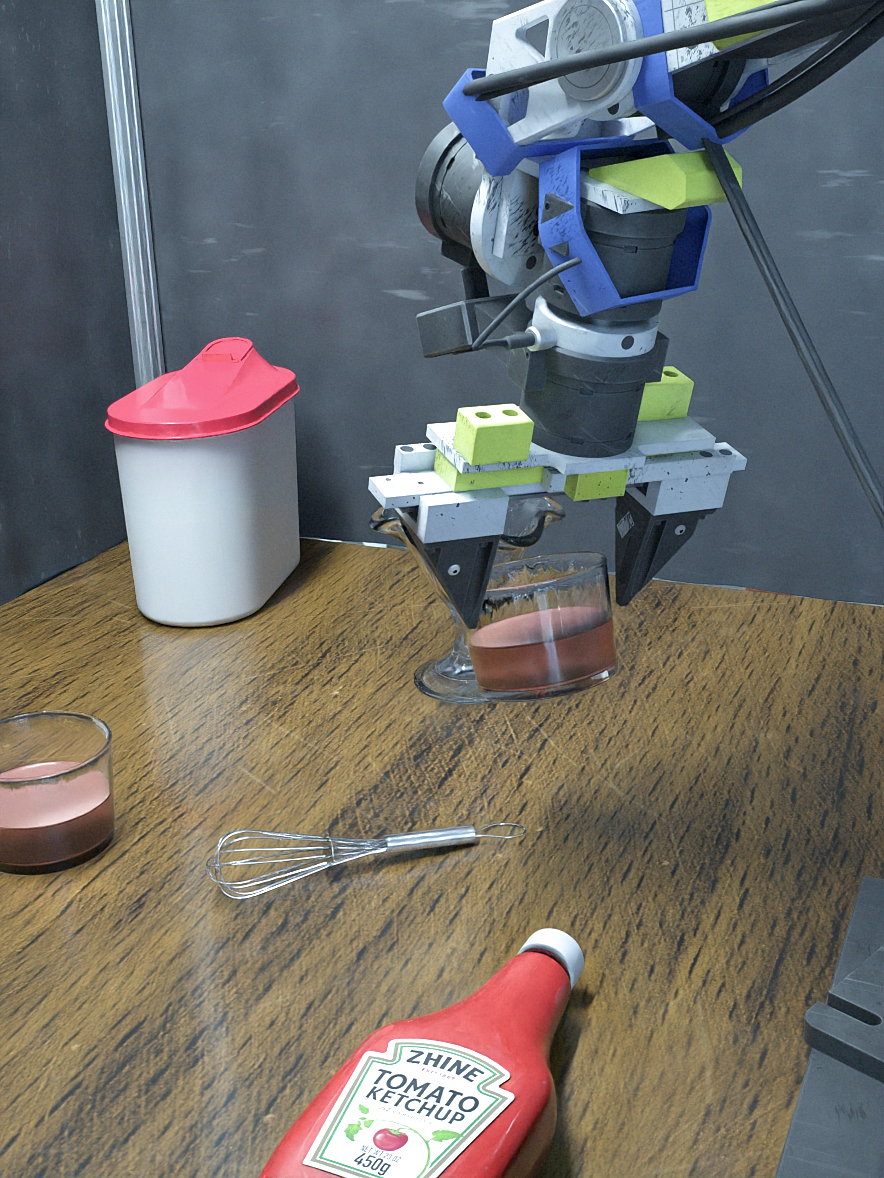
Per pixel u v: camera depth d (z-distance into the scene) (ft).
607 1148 1.871
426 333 2.432
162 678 3.300
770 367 3.516
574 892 2.431
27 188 3.671
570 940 2.152
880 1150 1.735
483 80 2.039
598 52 1.858
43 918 2.401
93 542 4.096
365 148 3.747
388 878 2.487
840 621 3.509
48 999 2.196
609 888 2.440
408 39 3.606
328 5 3.647
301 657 3.392
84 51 3.833
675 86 1.928
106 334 4.059
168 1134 1.916
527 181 2.151
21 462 3.791
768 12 1.674
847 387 3.444
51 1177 1.849
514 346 2.106
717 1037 2.071
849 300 3.375
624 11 1.854
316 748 2.953
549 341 2.135
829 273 3.375
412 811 2.701
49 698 3.215
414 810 2.704
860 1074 1.862
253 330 4.065
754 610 3.590
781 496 3.610
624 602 2.507
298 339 4.001
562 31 1.929
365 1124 1.696
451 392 3.875
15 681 3.307
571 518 3.866
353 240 3.847
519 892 2.436
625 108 1.922
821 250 3.368
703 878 2.461
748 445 3.608
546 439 2.224
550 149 2.118
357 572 3.924
